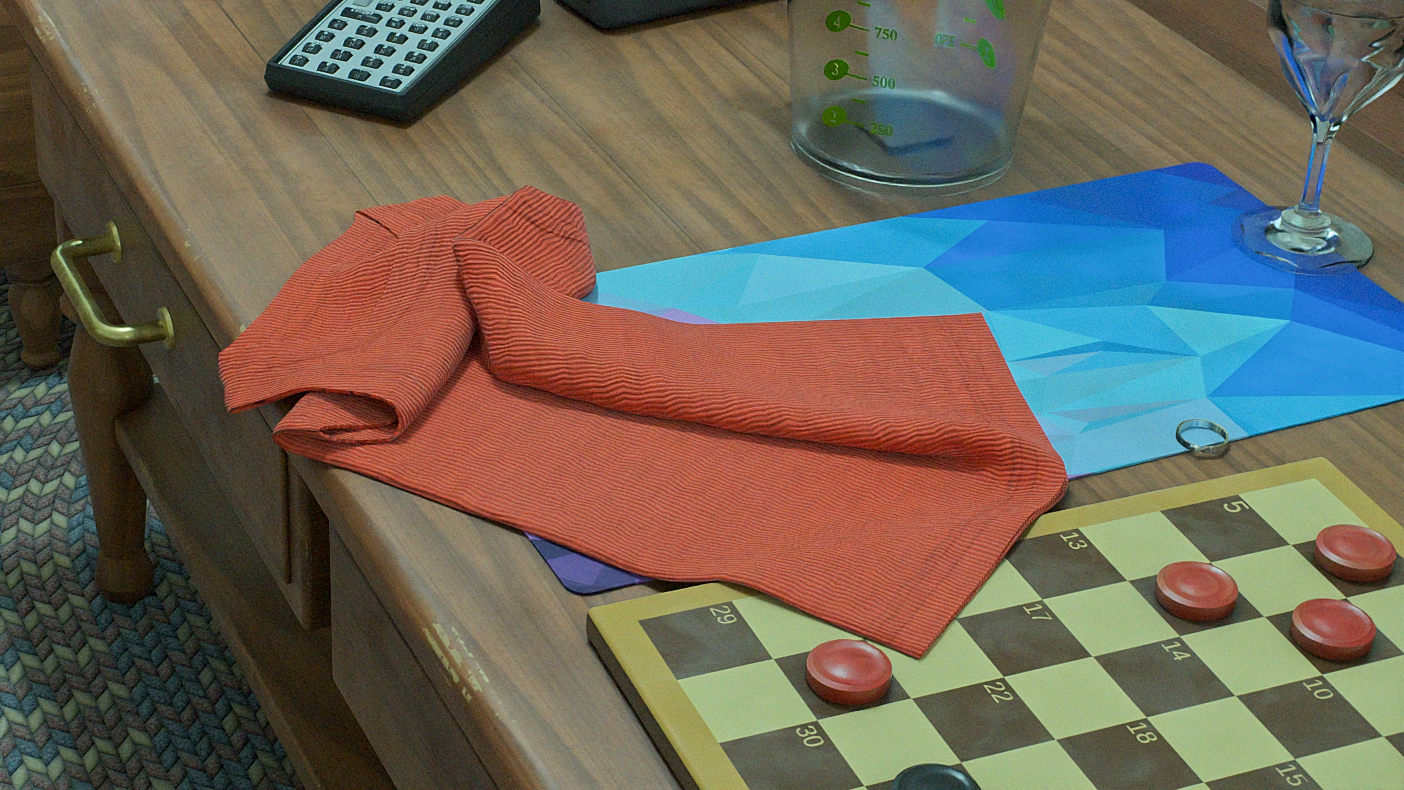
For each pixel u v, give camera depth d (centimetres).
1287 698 85.4
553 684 85.9
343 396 99.0
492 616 88.9
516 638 87.9
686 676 84.7
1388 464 100.3
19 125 172.8
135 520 159.6
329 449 96.8
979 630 87.7
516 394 100.4
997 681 85.3
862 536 92.1
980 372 103.7
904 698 84.3
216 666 157.5
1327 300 111.0
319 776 127.4
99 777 148.3
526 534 93.0
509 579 90.8
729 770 80.7
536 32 130.8
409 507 94.2
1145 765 82.0
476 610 89.1
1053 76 129.6
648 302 107.7
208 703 154.4
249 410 110.0
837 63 114.8
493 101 123.7
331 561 103.8
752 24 133.1
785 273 110.5
